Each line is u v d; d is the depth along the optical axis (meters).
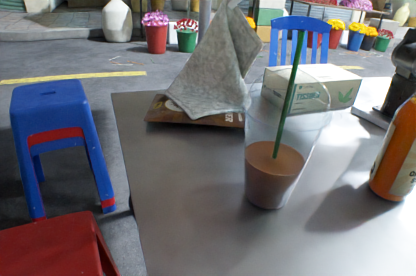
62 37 4.036
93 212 1.254
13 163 1.498
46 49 3.538
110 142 1.753
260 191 0.327
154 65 3.175
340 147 0.484
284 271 0.272
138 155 0.421
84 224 0.664
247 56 0.482
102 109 2.137
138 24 4.643
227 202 0.348
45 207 1.250
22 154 0.967
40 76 2.672
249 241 0.300
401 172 0.339
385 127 0.555
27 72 2.759
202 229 0.310
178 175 0.387
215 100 0.545
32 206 1.062
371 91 0.761
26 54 3.316
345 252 0.294
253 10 4.233
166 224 0.312
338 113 0.609
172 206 0.336
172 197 0.349
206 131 0.498
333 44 4.706
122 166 1.555
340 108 0.635
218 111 0.506
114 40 3.936
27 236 0.616
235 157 0.434
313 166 0.429
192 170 0.398
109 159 1.602
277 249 0.294
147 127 0.495
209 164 0.414
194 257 0.279
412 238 0.314
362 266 0.279
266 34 4.634
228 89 0.532
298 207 0.350
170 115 0.496
